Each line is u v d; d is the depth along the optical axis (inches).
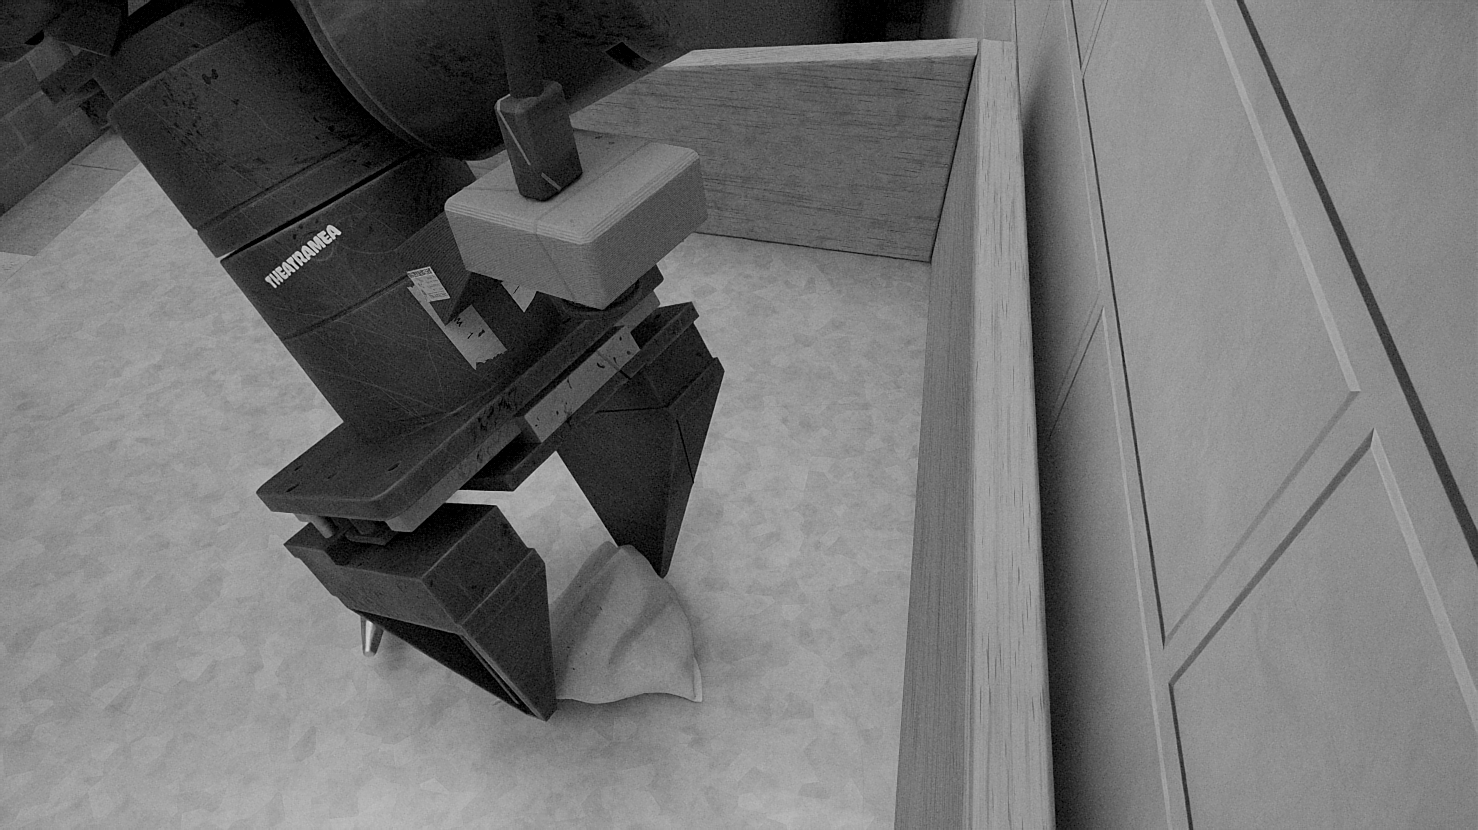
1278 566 5.14
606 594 11.46
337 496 8.04
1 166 72.45
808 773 11.40
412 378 8.35
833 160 16.98
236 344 16.33
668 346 10.08
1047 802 6.96
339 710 11.82
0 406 15.23
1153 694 6.66
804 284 17.78
